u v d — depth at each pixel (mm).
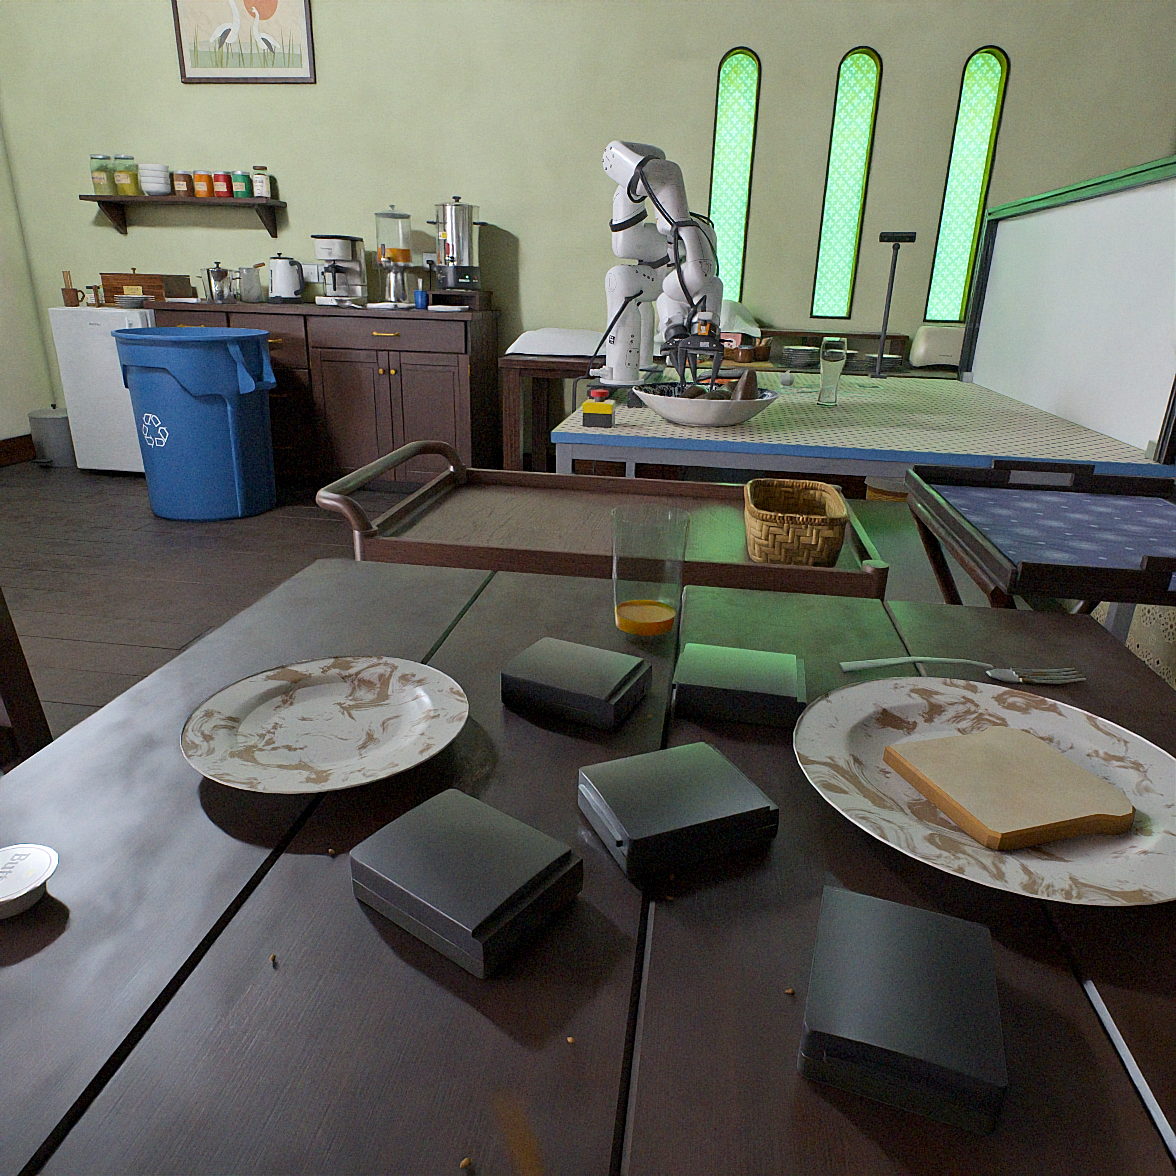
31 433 4485
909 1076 306
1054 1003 365
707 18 3735
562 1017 351
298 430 4093
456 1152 295
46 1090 313
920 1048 308
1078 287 2233
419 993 360
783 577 950
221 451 3529
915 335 3771
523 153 4029
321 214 4259
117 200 4174
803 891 428
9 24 4159
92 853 440
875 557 991
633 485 1351
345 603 784
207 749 504
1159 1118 317
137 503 3865
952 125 3743
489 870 394
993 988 338
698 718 595
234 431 3525
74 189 4392
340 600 791
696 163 3939
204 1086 316
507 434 3747
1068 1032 351
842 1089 321
